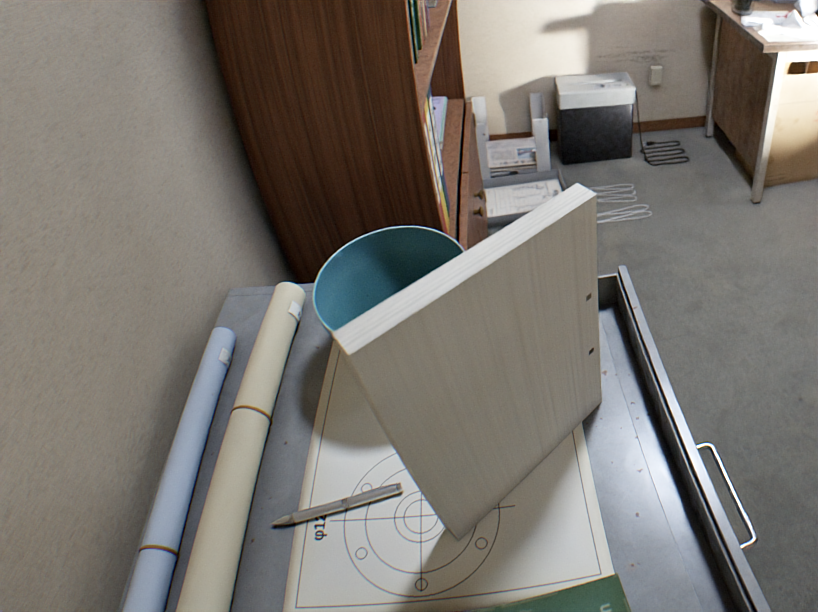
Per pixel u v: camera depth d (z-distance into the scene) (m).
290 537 0.304
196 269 0.476
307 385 0.450
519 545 0.365
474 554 0.347
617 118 2.218
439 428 0.306
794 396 1.328
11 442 0.169
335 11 0.637
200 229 0.501
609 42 2.286
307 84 0.656
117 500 0.244
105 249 0.321
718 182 2.250
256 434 0.356
